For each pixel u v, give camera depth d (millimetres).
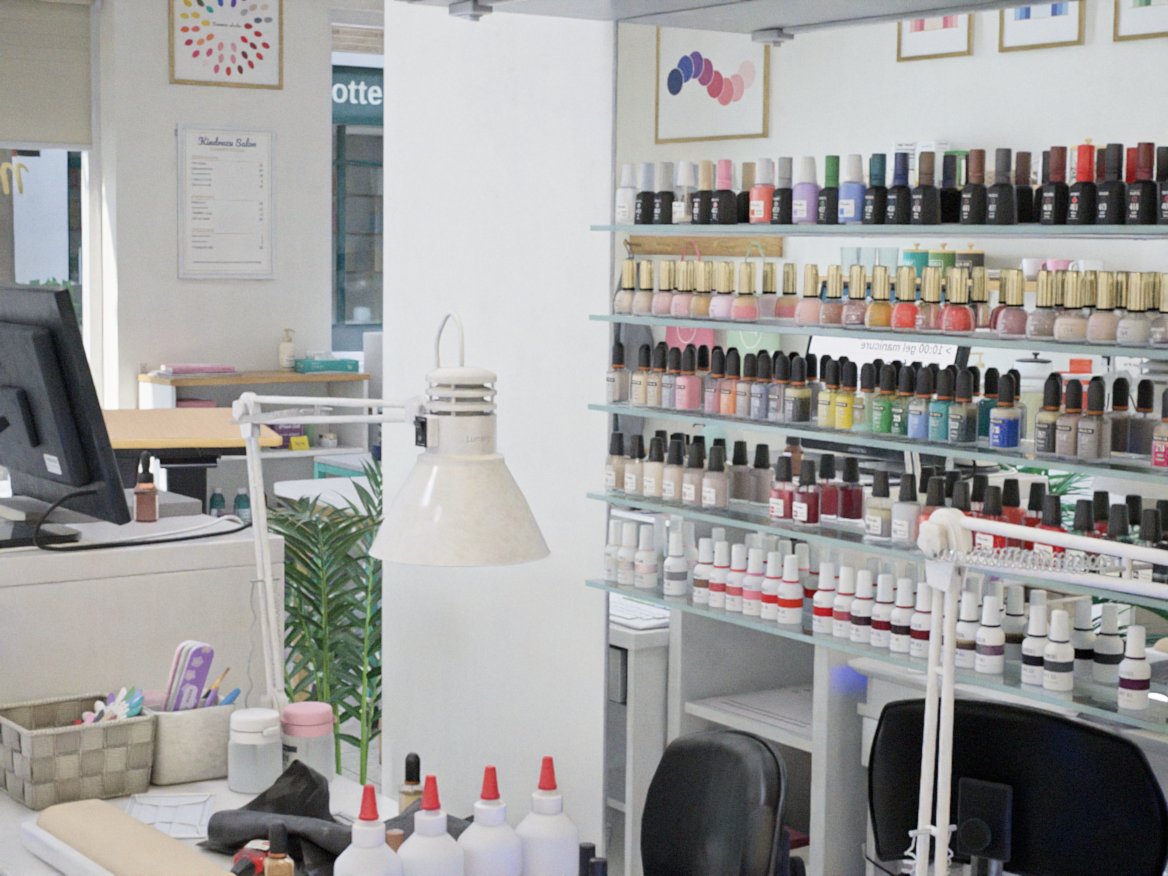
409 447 3278
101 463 2444
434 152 3174
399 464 3307
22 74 7219
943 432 2211
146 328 7438
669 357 2616
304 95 7719
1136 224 1976
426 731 3272
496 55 3015
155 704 2430
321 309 7836
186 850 1943
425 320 3219
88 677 2470
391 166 3287
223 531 2604
